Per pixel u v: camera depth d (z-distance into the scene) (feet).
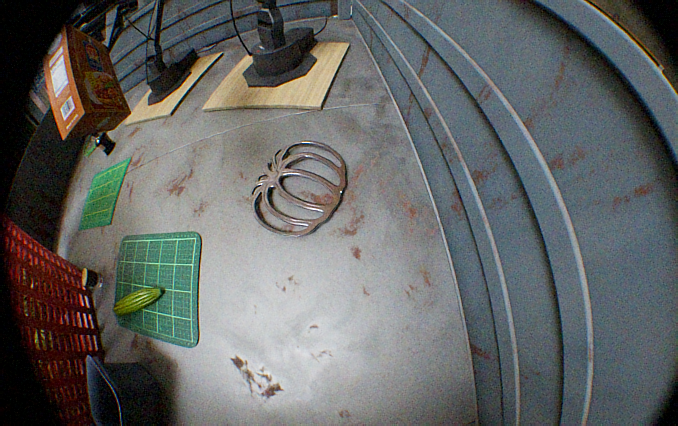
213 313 0.996
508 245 0.666
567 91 0.293
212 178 1.261
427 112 1.038
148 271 1.019
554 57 0.279
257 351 0.952
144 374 0.737
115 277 0.977
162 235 1.105
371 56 1.773
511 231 0.642
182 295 0.998
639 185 0.172
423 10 0.718
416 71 1.040
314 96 1.460
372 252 1.148
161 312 0.946
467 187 0.851
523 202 0.564
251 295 1.046
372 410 0.877
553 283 0.461
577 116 0.293
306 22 2.115
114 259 1.020
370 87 1.576
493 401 0.714
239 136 1.377
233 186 1.244
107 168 1.301
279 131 1.392
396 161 1.336
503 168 0.627
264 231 1.161
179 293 1.000
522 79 0.419
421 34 0.813
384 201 1.244
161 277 1.018
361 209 1.223
